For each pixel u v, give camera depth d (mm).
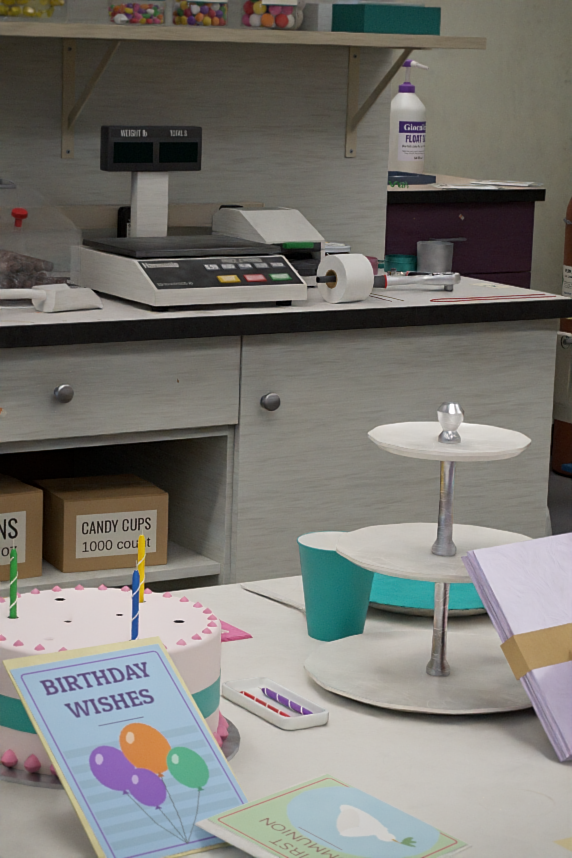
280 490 3504
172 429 3399
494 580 1753
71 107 3793
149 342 3326
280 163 4046
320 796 1562
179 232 3958
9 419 3223
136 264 3383
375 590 2206
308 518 3544
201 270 3423
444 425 1851
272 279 3460
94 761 1518
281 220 3748
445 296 3683
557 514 5940
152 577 3443
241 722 1778
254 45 3971
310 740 1739
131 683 1585
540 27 6458
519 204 5760
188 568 3476
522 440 1869
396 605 2085
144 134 3576
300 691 1866
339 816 1535
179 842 1493
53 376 3249
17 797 1590
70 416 3277
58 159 3803
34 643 1635
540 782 1660
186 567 3473
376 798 1572
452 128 6354
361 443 3573
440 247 3957
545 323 3734
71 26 3444
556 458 6455
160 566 3472
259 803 1537
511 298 3680
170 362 3352
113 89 3835
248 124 3994
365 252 4184
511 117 6461
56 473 3932
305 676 1910
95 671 1581
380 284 3723
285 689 1834
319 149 4086
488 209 5708
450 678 1885
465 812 1591
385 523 3629
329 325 3461
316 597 2011
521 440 1870
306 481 3528
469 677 1890
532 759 1712
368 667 1909
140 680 1591
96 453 3866
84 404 3286
